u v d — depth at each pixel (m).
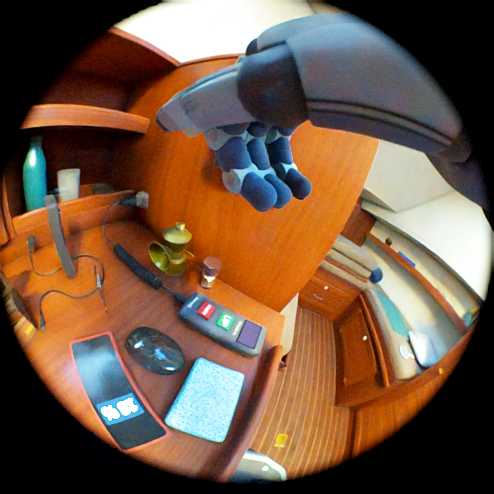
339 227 0.187
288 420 0.368
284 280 0.246
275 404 0.480
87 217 0.218
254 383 0.131
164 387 0.090
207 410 0.073
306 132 0.163
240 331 0.181
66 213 0.157
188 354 0.143
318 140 0.161
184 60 0.169
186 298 0.205
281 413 0.419
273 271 0.248
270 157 0.072
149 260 0.260
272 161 0.072
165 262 0.231
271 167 0.071
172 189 0.276
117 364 0.080
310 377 0.685
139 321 0.151
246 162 0.055
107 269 0.188
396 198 0.898
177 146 0.242
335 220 0.187
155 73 0.185
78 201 0.180
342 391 0.497
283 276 0.244
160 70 0.174
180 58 0.158
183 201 0.274
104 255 0.207
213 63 0.153
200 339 0.171
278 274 0.247
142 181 0.308
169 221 0.305
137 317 0.154
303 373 0.716
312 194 0.189
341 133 0.144
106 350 0.085
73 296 0.106
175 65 0.162
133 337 0.110
